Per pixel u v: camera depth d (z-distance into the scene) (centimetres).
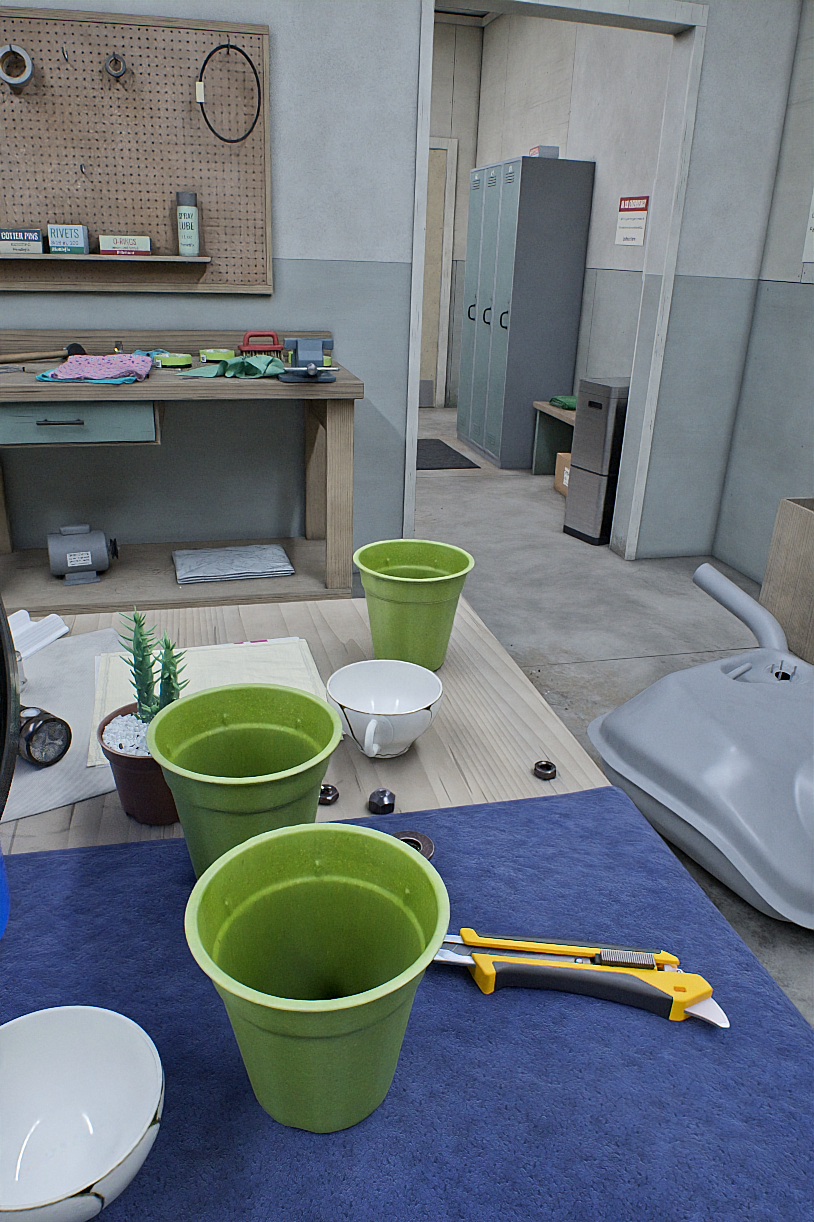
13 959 48.2
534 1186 37.3
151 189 280.5
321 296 309.9
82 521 320.5
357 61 282.5
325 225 300.7
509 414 525.7
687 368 356.0
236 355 308.8
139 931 50.8
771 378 345.1
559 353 518.0
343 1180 37.3
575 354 520.7
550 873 57.2
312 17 274.2
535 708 79.2
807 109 311.8
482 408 561.2
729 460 377.0
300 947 44.2
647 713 187.9
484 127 650.0
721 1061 43.7
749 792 166.8
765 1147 39.3
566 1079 42.5
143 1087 37.7
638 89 427.8
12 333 287.8
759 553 360.6
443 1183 37.3
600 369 491.6
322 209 298.3
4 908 49.7
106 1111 38.3
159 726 52.0
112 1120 38.0
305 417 318.9
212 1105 40.4
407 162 298.9
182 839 59.0
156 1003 45.9
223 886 40.2
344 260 306.9
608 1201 36.8
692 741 177.2
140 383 243.1
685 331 349.3
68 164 271.7
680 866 58.4
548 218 484.8
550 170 474.6
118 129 271.2
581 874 57.2
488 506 457.8
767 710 185.4
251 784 46.7
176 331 300.6
